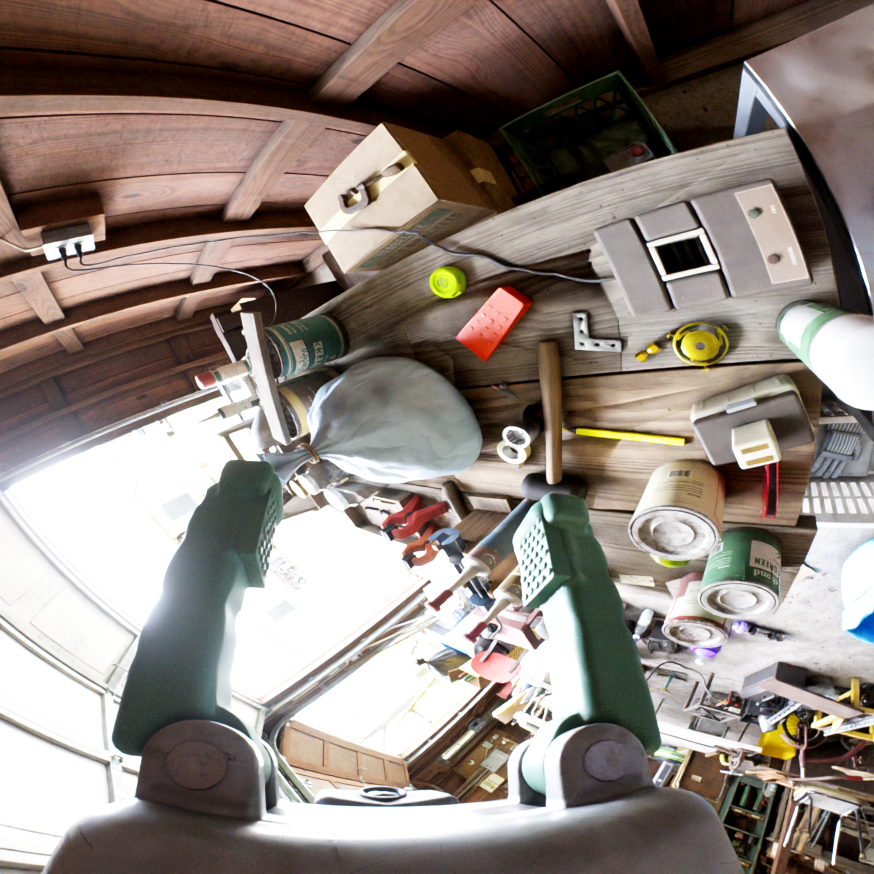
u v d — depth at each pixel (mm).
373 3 192
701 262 249
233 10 150
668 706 1917
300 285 1853
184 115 351
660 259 241
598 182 270
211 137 456
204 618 52
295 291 1444
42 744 414
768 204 150
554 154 709
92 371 1516
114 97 201
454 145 583
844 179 119
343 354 735
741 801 1384
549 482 526
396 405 512
